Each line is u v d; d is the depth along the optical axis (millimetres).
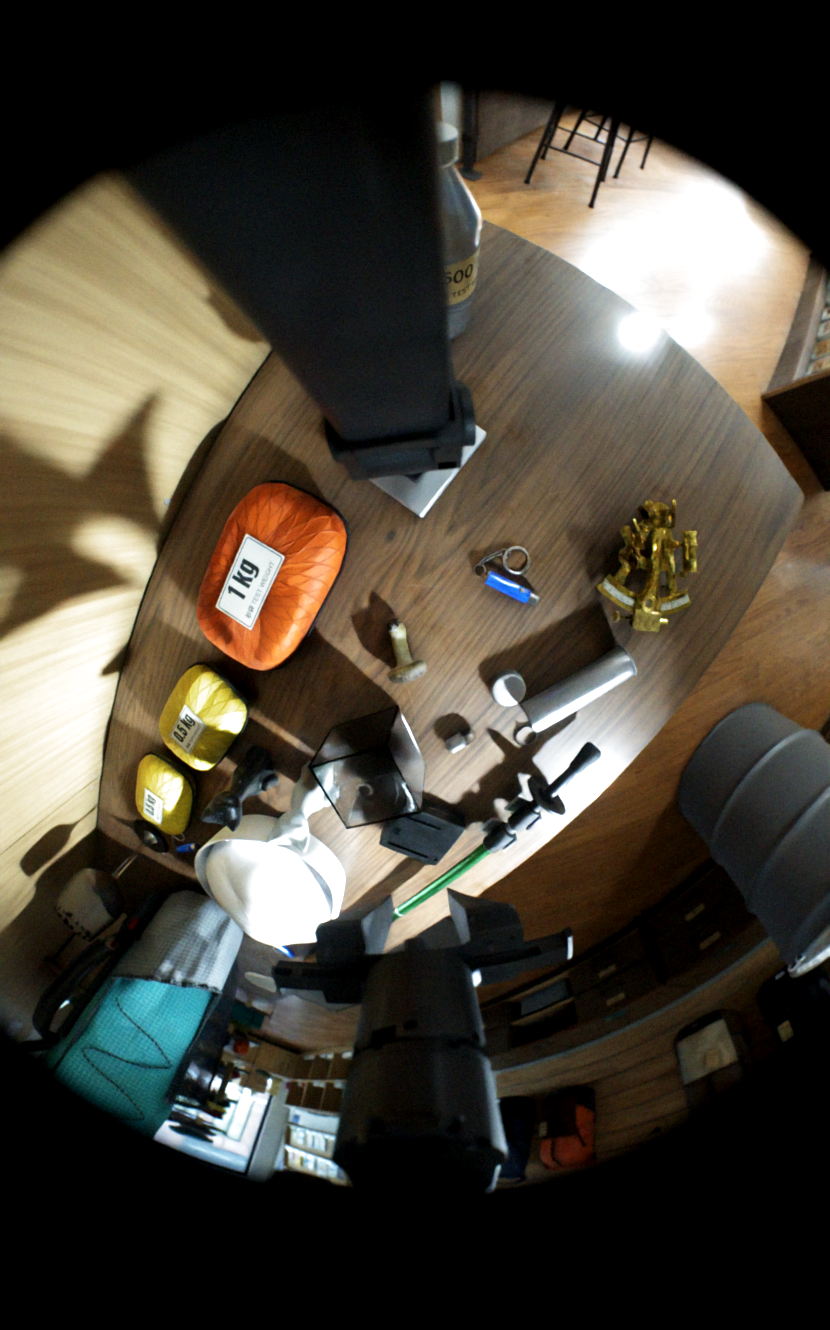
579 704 305
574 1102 741
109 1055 164
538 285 236
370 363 89
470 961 147
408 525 314
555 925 1407
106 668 360
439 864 411
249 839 349
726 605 295
